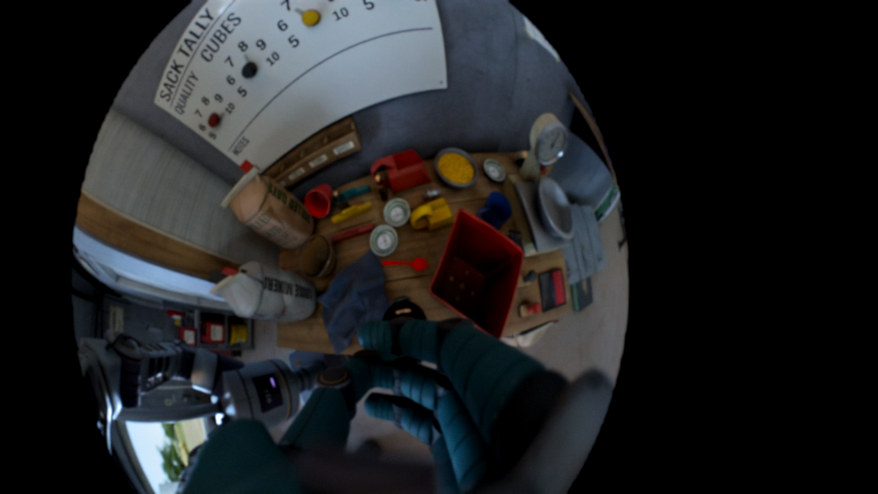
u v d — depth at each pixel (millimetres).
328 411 82
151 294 653
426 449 951
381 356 167
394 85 275
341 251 595
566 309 180
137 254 174
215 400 503
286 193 491
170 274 329
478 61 129
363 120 399
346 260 580
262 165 490
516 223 319
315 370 1101
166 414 211
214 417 2055
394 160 501
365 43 175
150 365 139
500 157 364
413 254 481
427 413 107
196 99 163
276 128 371
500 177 356
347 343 513
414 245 484
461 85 224
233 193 397
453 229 303
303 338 603
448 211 446
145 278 320
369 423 1223
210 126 256
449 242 314
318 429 67
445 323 95
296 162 525
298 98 300
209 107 212
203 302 1182
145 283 559
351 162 562
